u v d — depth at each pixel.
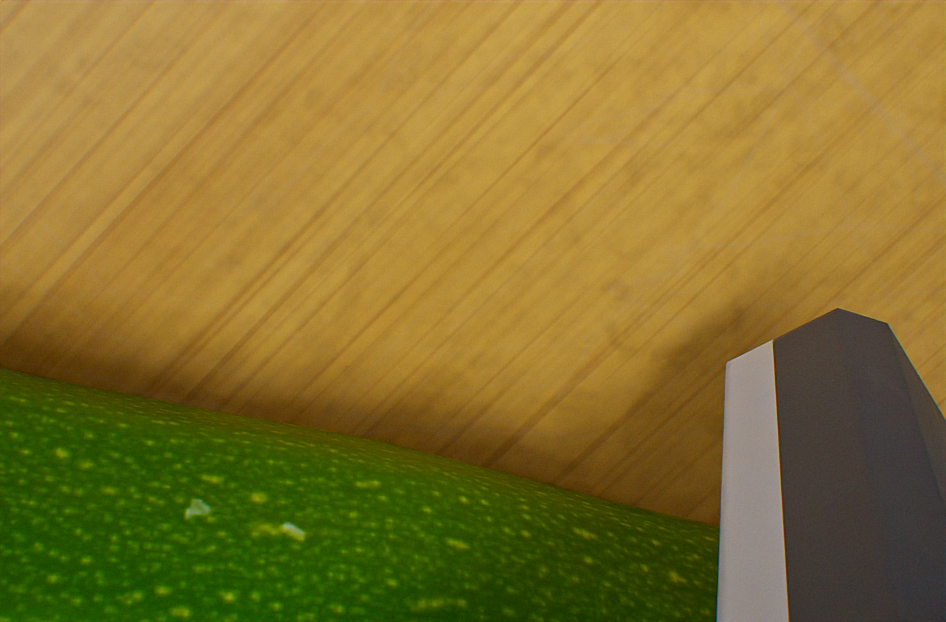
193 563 0.062
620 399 0.098
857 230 0.096
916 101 0.092
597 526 0.074
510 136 0.088
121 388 0.090
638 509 0.081
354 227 0.088
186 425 0.071
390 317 0.092
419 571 0.066
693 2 0.086
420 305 0.092
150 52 0.081
